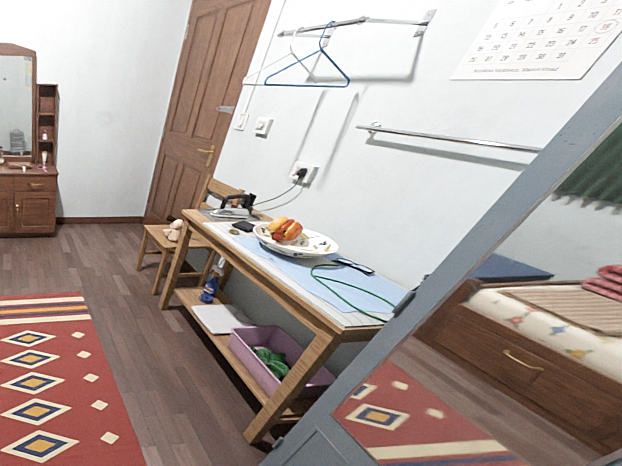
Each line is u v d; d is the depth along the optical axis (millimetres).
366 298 1118
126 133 3137
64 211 3555
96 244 3202
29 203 3026
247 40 1984
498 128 976
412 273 1199
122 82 2877
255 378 1518
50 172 2875
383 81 1272
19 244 3154
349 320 1009
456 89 1065
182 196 2811
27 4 2497
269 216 1860
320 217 1551
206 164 2437
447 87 1086
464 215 1056
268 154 1853
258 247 1450
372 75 1309
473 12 1020
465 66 1039
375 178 1311
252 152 1975
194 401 1638
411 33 1179
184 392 1684
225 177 2233
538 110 901
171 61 2820
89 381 1723
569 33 845
